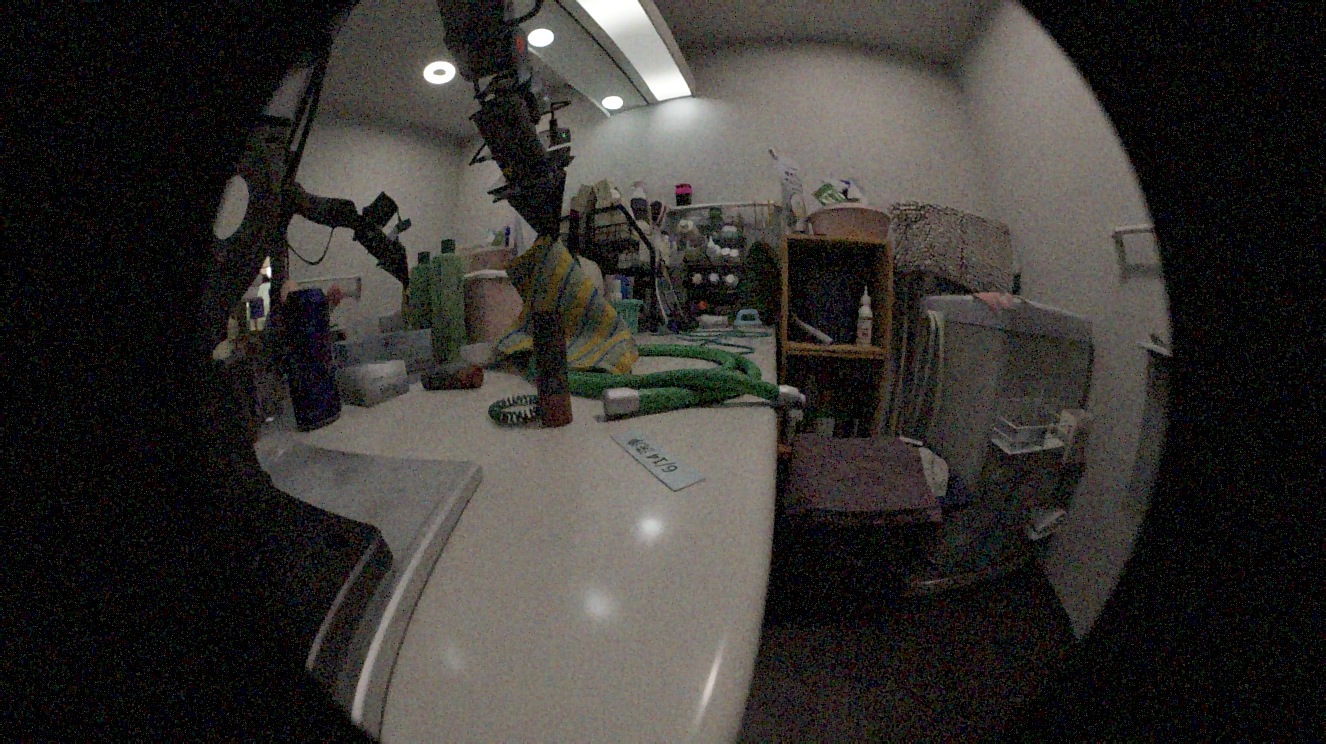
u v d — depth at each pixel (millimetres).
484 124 207
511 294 482
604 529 95
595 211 807
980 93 493
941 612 445
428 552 58
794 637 548
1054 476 370
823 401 942
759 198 1138
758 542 90
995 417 464
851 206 758
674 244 800
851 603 615
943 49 499
